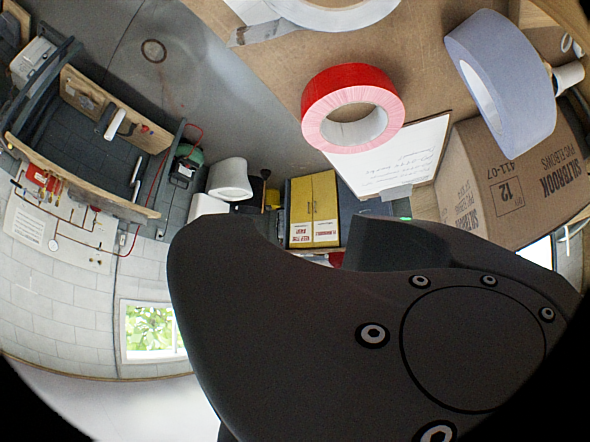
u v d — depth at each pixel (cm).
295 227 211.7
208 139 182.4
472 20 7.2
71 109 105.4
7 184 43.1
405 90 19.3
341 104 17.7
